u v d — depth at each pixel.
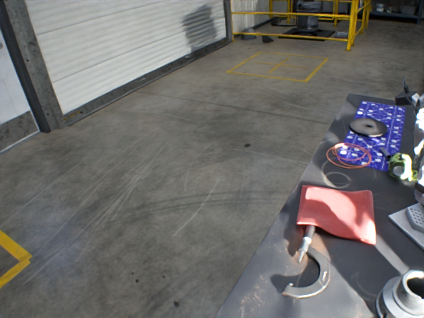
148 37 4.082
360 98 1.228
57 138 3.120
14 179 2.548
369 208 0.692
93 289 1.593
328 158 0.889
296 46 5.326
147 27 4.021
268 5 7.190
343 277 0.567
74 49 3.192
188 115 3.279
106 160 2.669
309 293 0.537
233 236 1.834
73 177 2.494
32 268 1.732
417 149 0.714
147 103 3.663
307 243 0.623
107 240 1.884
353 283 0.554
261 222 1.909
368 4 6.070
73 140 3.046
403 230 0.637
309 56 4.755
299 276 0.580
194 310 1.458
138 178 2.405
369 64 4.276
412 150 0.893
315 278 0.572
